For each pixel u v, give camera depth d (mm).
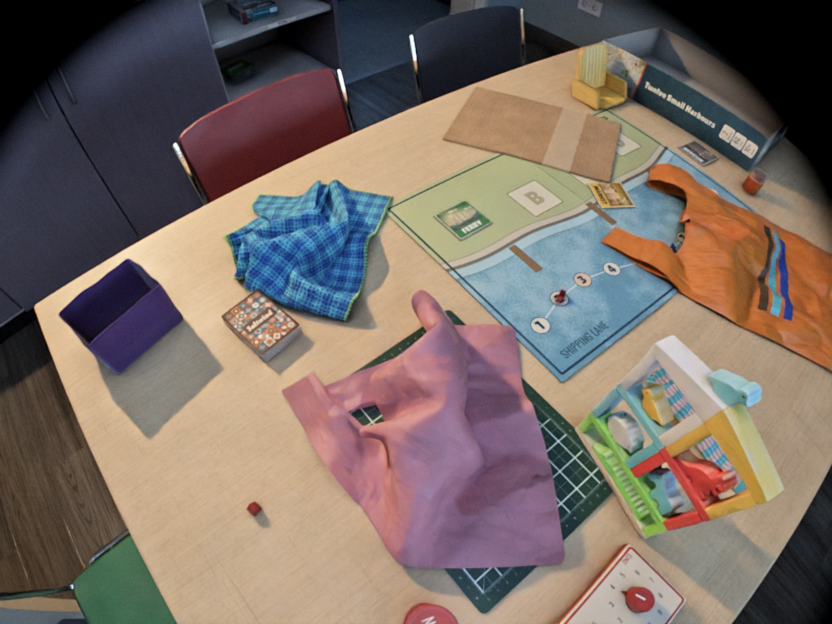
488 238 609
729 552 422
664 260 570
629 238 601
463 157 694
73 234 1312
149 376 518
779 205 667
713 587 408
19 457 1256
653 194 658
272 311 538
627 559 408
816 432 479
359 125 1958
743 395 262
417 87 951
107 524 1171
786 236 627
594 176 667
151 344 532
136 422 492
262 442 481
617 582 399
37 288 1352
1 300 1283
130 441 482
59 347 539
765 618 1039
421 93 965
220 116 721
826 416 489
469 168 677
